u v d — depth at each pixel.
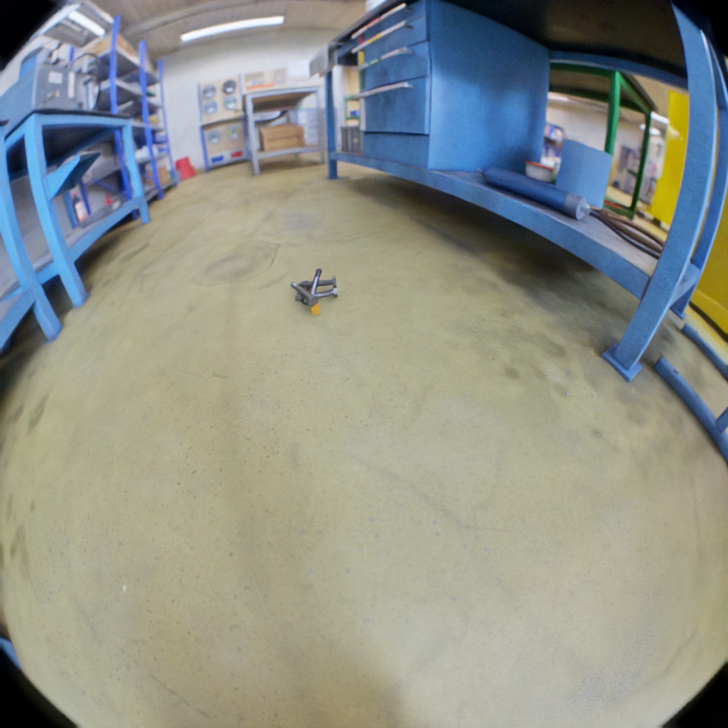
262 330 0.518
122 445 0.330
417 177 0.867
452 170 0.852
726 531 0.141
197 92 2.858
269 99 2.181
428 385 0.420
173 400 0.398
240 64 2.811
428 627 0.196
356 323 0.527
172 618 0.176
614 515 0.248
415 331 0.509
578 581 0.202
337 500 0.300
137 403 0.390
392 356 0.464
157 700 0.083
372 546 0.262
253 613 0.202
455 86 0.632
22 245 0.350
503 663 0.154
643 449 0.307
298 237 0.860
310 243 0.815
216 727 0.082
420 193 1.321
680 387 0.362
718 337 0.526
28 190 0.575
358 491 0.308
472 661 0.162
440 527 0.275
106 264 0.942
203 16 1.334
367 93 0.829
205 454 0.335
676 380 0.371
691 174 0.168
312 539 0.267
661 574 0.163
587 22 0.213
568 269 0.734
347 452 0.345
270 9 1.716
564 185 0.726
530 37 0.488
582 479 0.294
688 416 0.331
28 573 0.116
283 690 0.140
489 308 0.563
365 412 0.388
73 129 0.525
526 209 0.536
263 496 0.300
